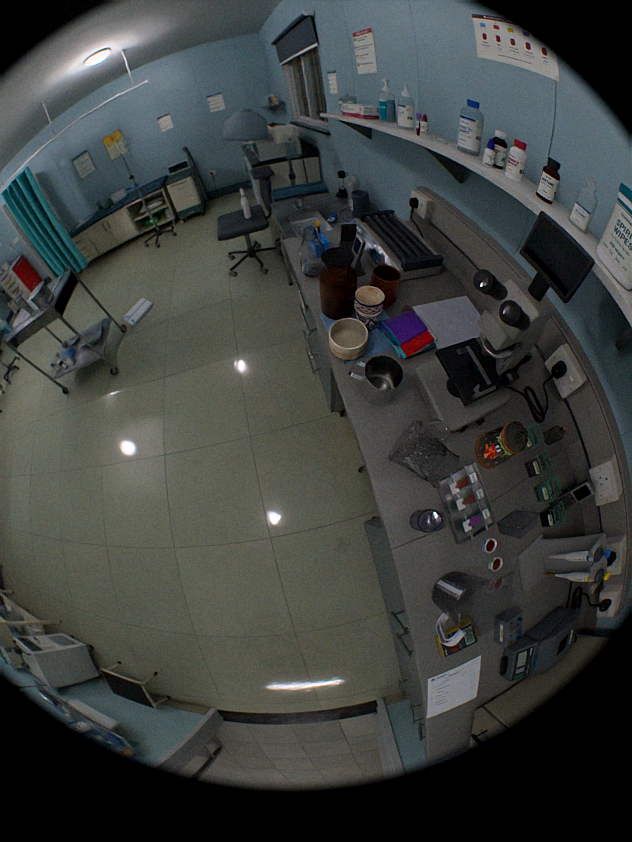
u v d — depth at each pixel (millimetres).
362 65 586
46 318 1288
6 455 1680
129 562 1170
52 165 1822
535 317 272
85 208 2763
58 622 772
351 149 1225
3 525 1240
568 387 386
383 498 508
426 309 740
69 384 1981
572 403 396
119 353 2041
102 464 1533
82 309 2583
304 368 1697
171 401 1715
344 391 648
